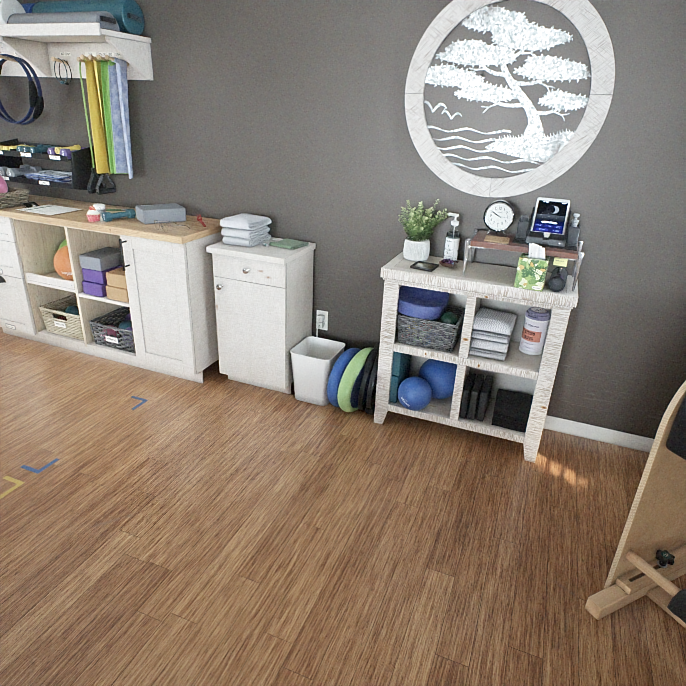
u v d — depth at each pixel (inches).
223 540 75.53
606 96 81.72
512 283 87.15
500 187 92.32
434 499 85.44
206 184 115.61
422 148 94.83
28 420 101.14
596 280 92.97
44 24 99.81
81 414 103.83
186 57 106.47
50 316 126.19
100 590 67.00
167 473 88.55
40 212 114.78
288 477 88.94
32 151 120.45
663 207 85.16
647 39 78.12
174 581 68.74
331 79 97.37
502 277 90.12
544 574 72.36
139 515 79.35
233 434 99.78
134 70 111.13
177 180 118.05
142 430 99.71
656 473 62.04
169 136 114.67
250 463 91.96
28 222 121.19
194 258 105.70
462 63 87.84
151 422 102.30
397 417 107.77
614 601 66.26
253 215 109.62
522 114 87.83
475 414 98.65
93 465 89.64
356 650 61.05
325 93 98.72
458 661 60.35
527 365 91.63
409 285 92.10
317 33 95.32
